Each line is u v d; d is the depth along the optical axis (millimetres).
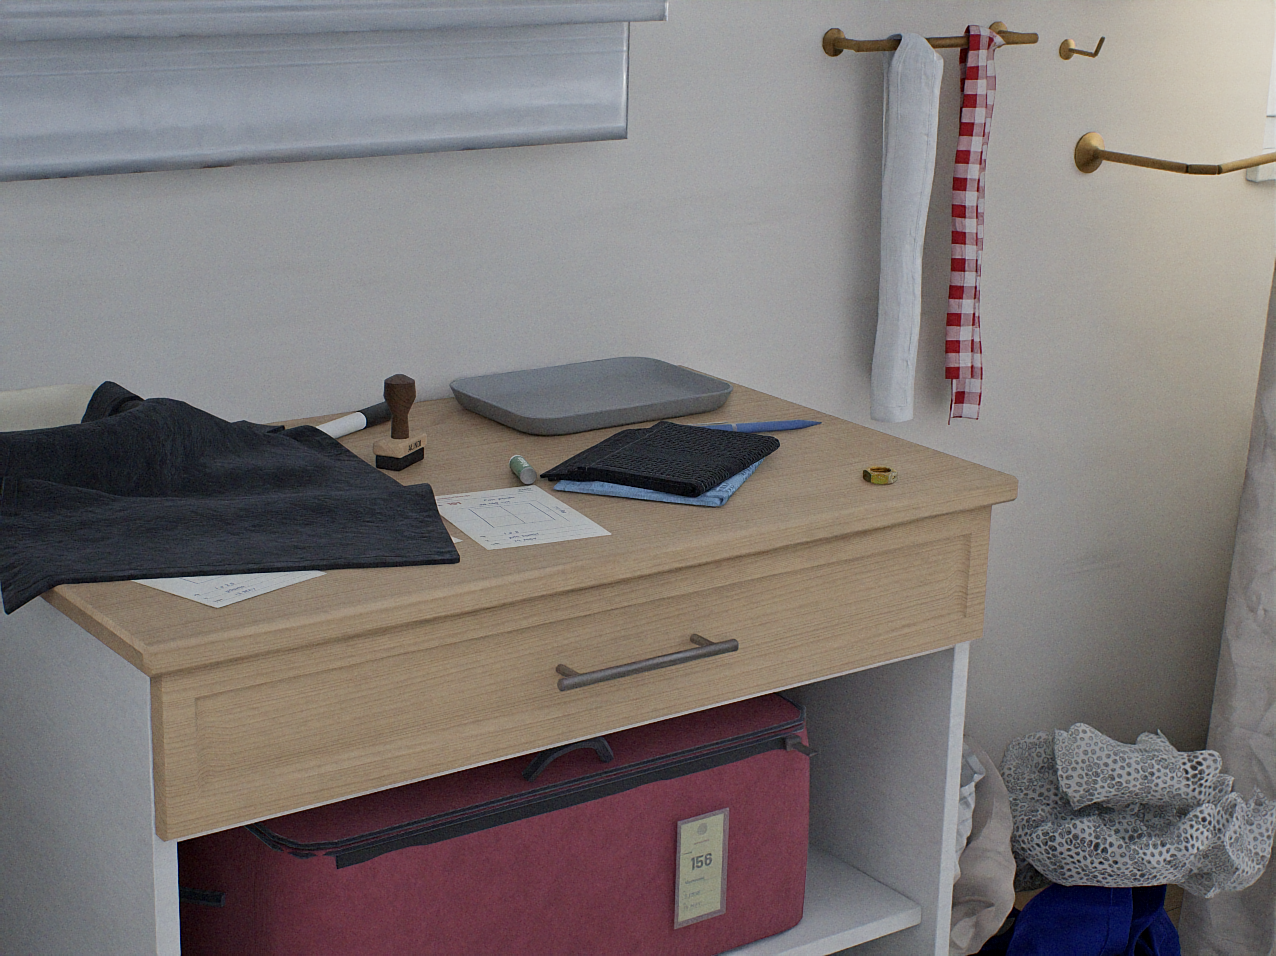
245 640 1537
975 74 2408
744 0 2287
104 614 1558
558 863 1844
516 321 2219
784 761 1968
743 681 1837
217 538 1712
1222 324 2845
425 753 1667
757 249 2376
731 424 2056
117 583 1622
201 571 1639
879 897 2105
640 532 1769
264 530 1733
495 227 2179
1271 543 2538
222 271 2021
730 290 2368
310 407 2108
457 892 1789
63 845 1725
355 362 2124
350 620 1583
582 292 2257
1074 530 2777
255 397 2071
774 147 2356
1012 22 2510
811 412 2150
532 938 1844
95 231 1943
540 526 1775
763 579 1827
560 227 2223
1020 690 2791
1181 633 2948
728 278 2362
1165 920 2545
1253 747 2602
